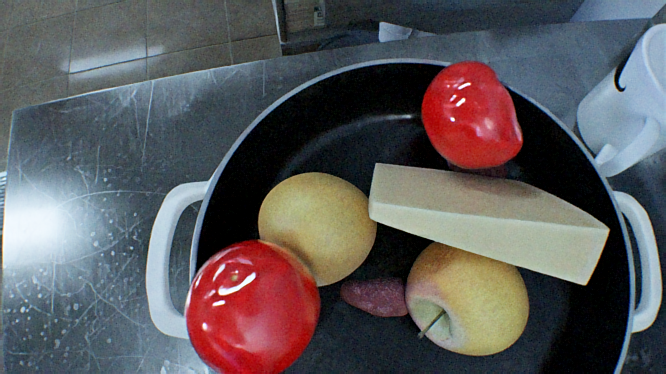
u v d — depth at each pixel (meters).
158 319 0.254
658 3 0.436
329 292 0.307
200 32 1.477
